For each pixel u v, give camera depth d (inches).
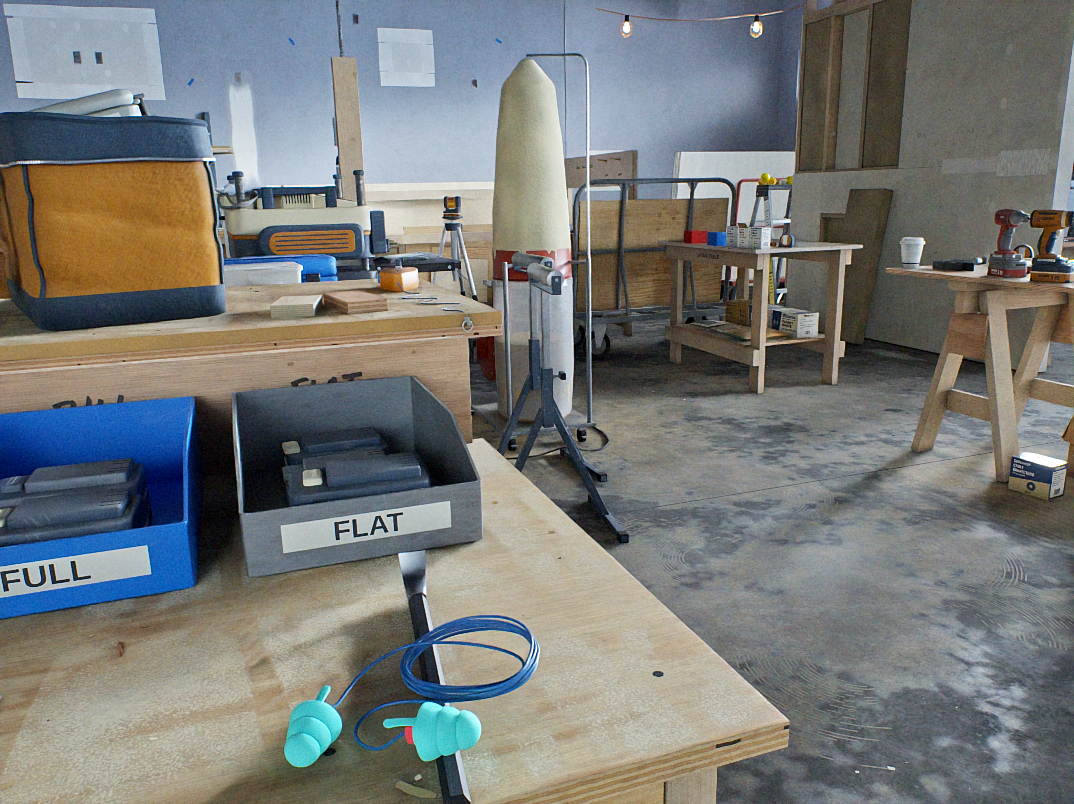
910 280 227.46
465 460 31.46
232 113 321.73
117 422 35.99
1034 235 190.96
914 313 227.35
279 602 26.18
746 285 219.09
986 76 198.43
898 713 71.15
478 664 22.48
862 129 239.20
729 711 20.20
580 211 218.49
